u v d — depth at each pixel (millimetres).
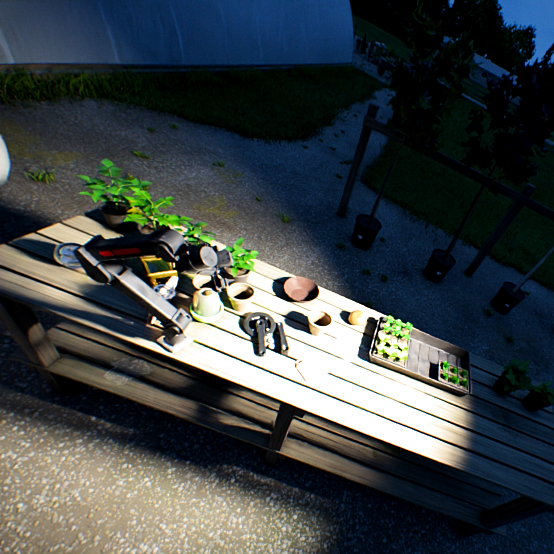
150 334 1146
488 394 1594
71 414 1516
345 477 1542
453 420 1397
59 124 2999
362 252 3455
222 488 1530
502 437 1435
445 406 1435
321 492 1680
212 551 1367
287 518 1545
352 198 4293
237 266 1335
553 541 1985
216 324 1278
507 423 1506
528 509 1383
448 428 1357
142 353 1583
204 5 5053
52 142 2791
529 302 4159
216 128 4204
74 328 1548
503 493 2082
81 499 1334
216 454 1618
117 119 3436
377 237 3809
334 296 1664
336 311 1593
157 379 1525
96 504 1339
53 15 3309
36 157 2594
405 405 1378
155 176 3006
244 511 1501
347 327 1563
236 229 2918
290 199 3657
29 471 1338
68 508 1304
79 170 2676
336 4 10052
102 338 1563
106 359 1503
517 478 1313
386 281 3250
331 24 9759
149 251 850
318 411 1187
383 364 1434
